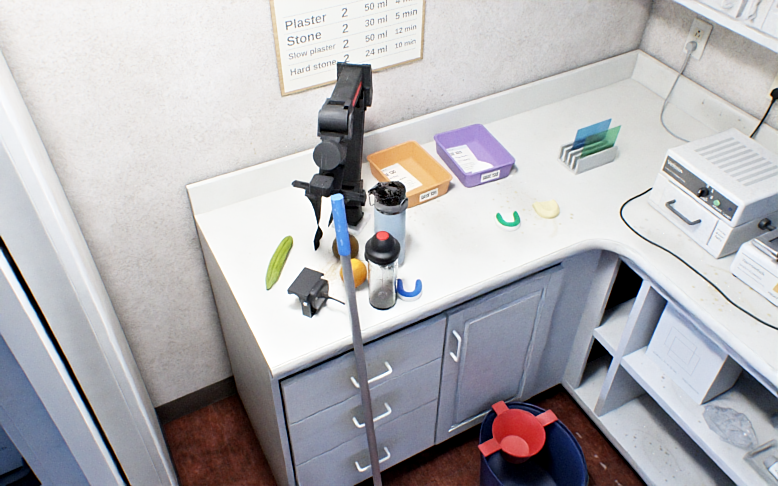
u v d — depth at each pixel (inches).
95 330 40.24
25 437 42.60
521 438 89.13
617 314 89.06
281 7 66.94
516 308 77.75
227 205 78.18
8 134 30.94
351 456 80.66
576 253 78.05
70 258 36.38
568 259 78.04
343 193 62.60
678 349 79.18
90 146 66.90
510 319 78.68
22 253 34.60
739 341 64.99
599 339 87.10
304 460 75.97
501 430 88.26
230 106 71.26
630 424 92.78
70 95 63.03
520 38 84.87
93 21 60.06
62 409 40.06
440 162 84.42
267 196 79.44
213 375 96.94
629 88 96.82
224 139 73.40
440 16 76.96
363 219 75.66
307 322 65.93
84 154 67.13
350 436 77.64
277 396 67.45
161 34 63.38
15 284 34.53
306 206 78.23
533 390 96.01
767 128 82.90
